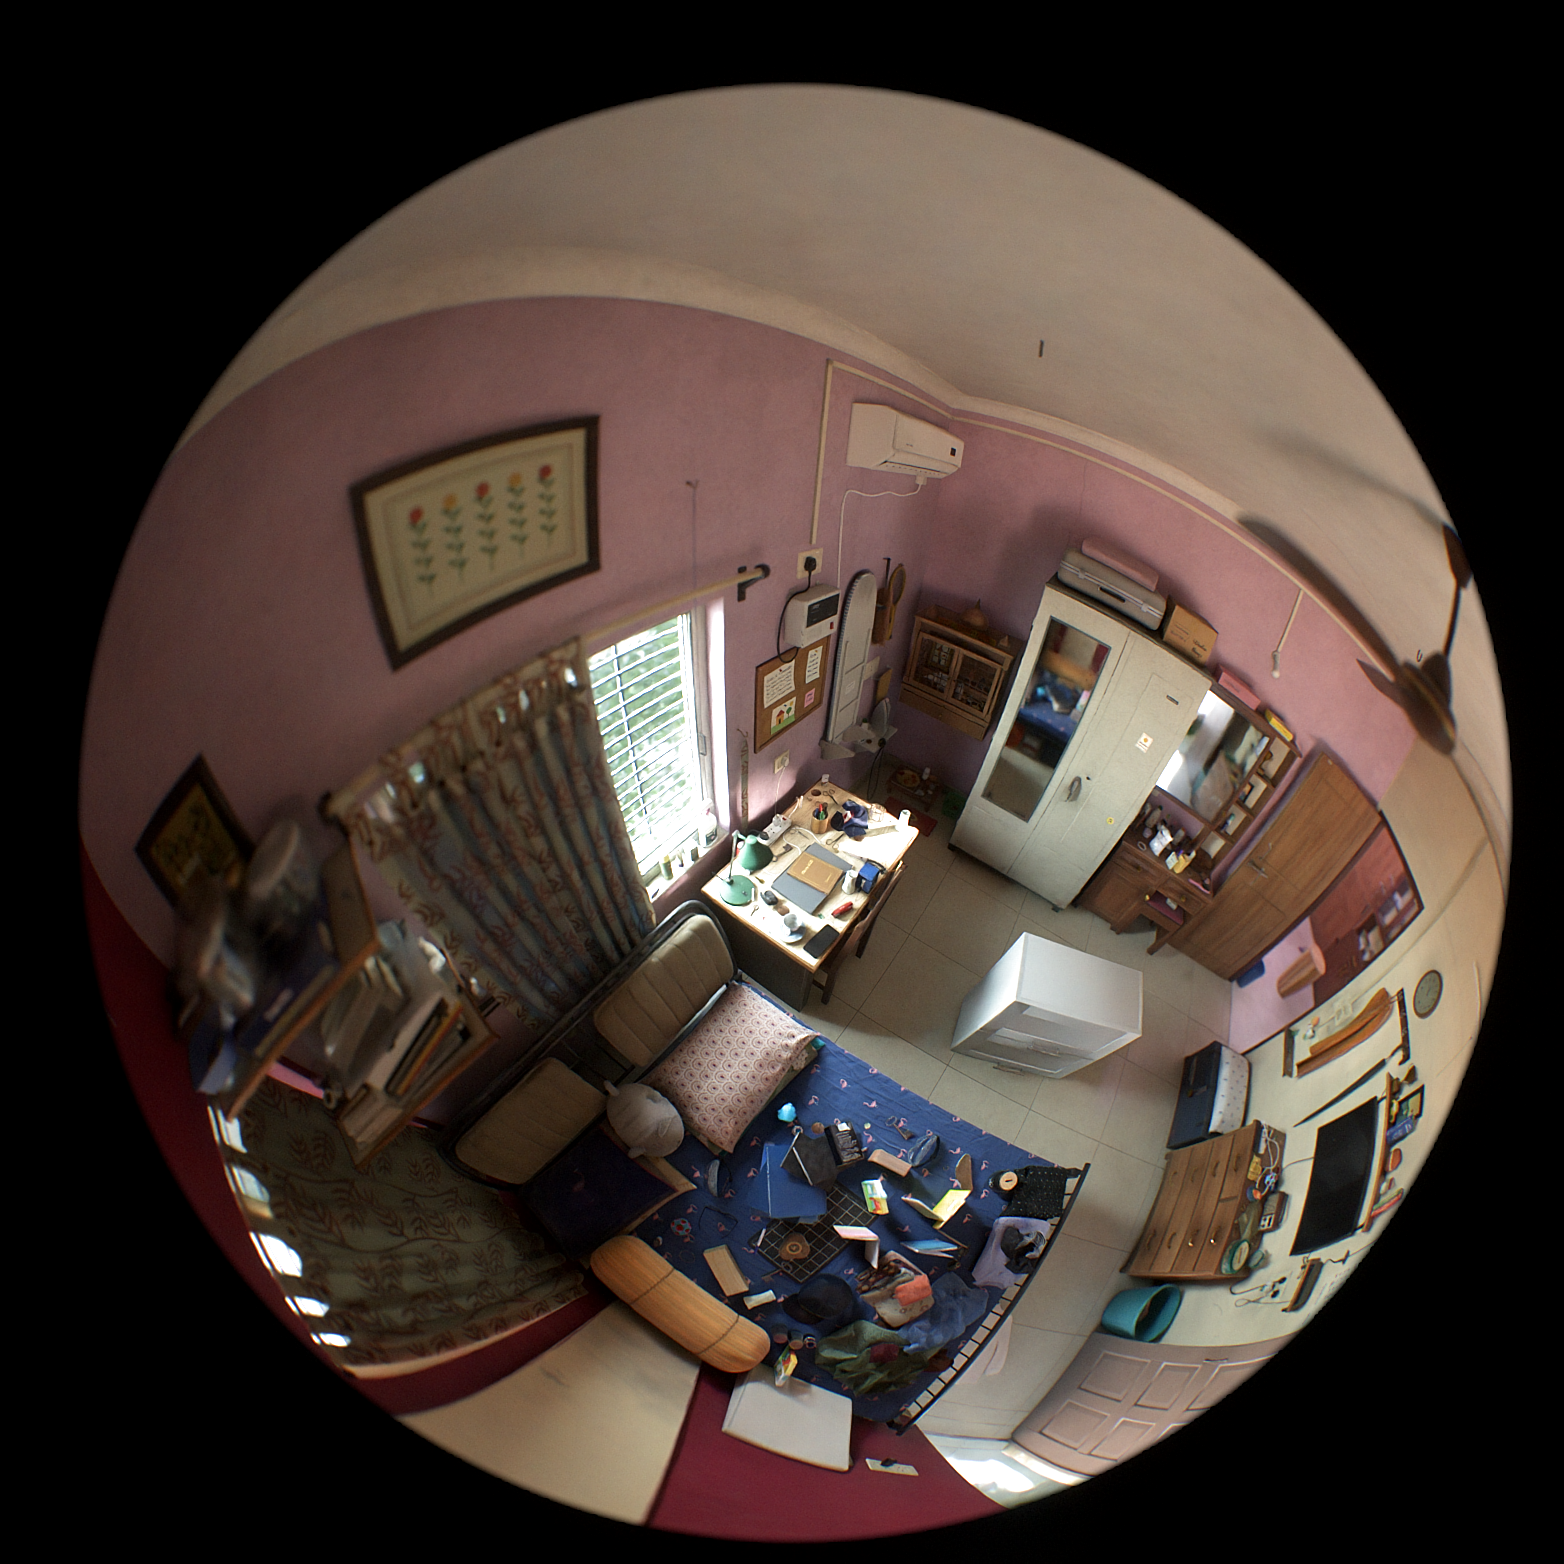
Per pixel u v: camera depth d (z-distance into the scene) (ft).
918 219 0.598
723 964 5.677
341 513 1.034
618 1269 2.676
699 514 3.457
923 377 4.357
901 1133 4.736
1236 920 6.622
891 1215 3.919
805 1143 4.401
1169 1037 6.638
